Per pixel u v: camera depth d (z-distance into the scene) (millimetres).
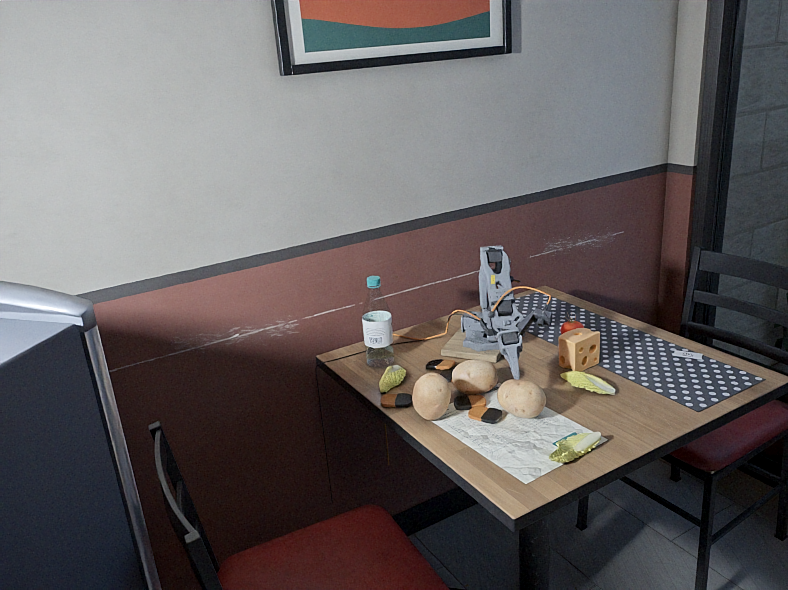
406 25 1668
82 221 1424
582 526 2119
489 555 2051
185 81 1454
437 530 2171
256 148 1572
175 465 1325
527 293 1999
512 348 1391
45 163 1361
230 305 1643
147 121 1437
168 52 1421
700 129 2195
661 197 2343
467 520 2205
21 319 921
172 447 1665
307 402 1830
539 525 1684
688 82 2172
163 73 1427
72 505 888
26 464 816
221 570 1431
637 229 2324
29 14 1281
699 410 1342
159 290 1545
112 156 1420
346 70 1633
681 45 2162
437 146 1822
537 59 1914
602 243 2254
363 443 1965
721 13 2044
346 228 1748
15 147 1327
